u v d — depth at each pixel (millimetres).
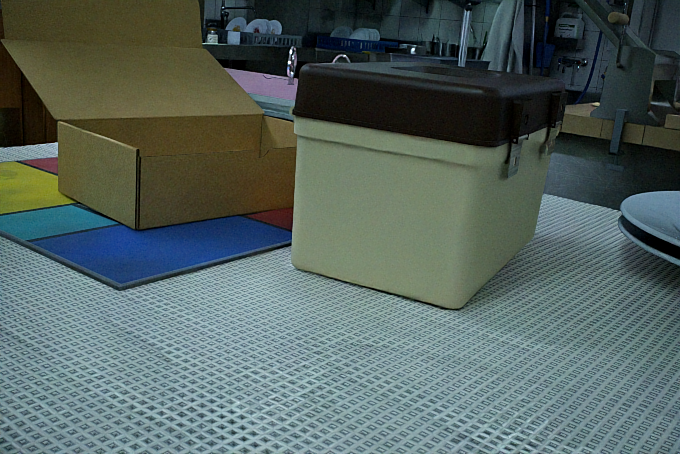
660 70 1825
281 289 470
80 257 488
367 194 464
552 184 2070
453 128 426
